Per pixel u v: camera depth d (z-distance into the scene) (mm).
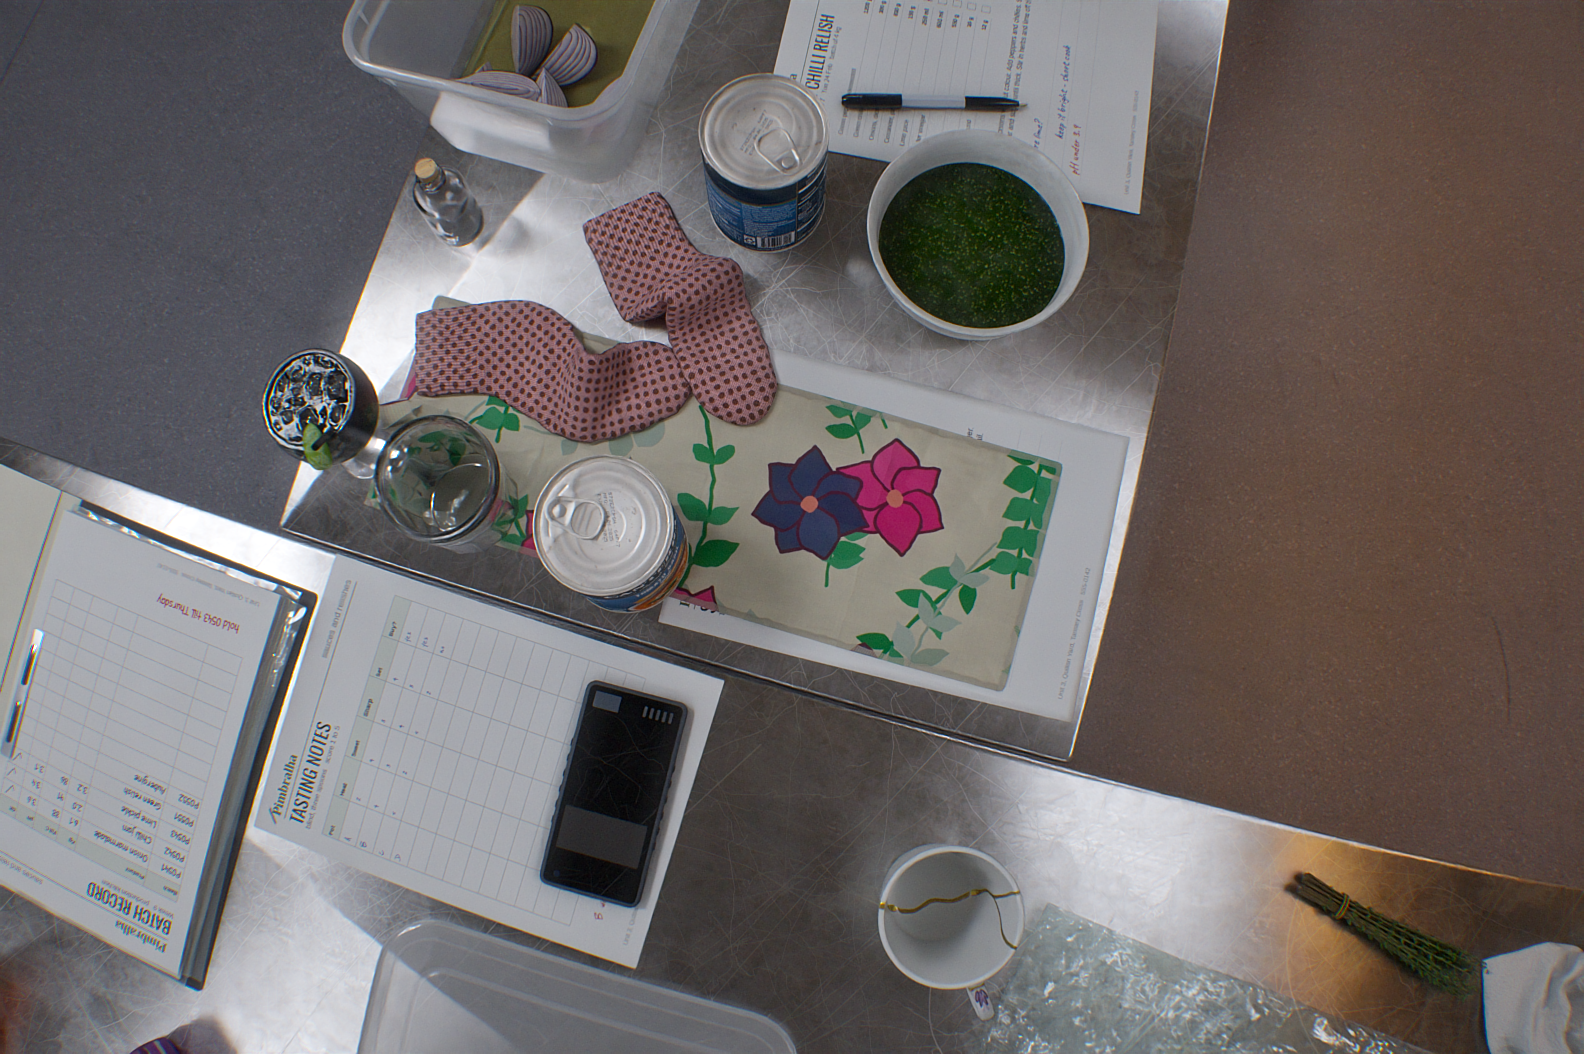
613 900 798
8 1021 778
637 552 738
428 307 880
